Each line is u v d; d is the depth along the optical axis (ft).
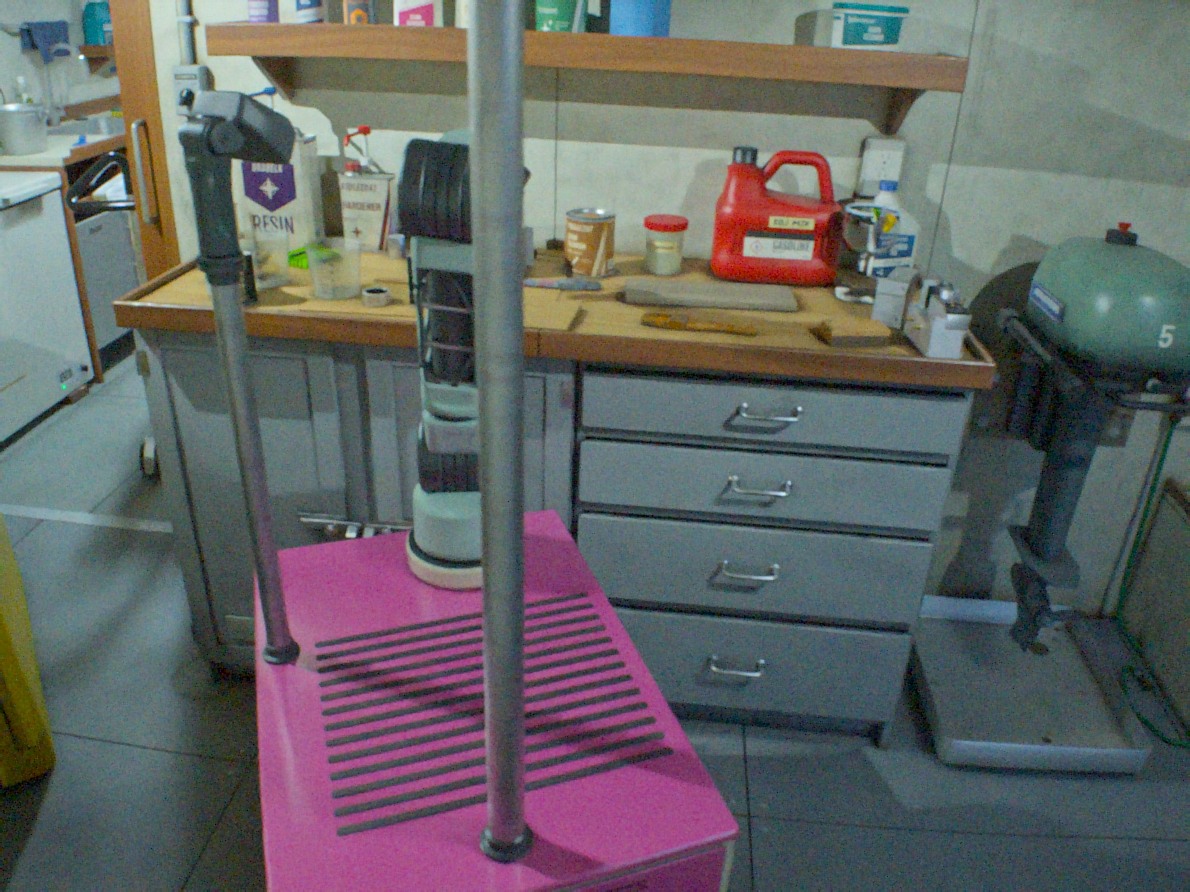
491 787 3.056
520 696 2.896
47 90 12.272
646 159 6.530
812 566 5.745
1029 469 7.380
